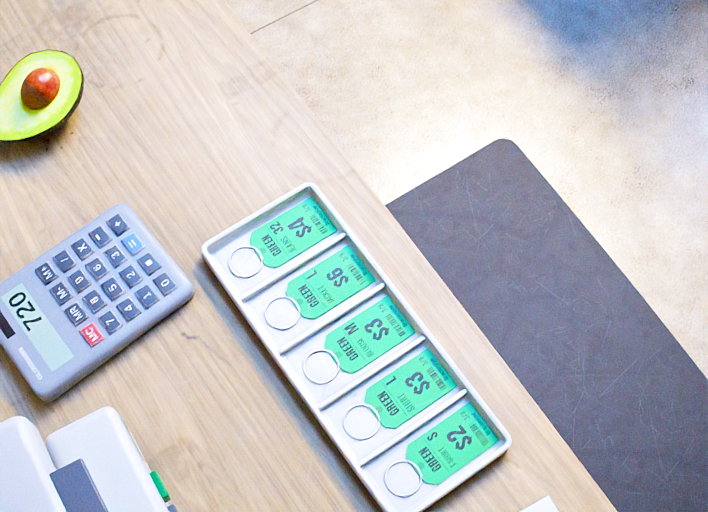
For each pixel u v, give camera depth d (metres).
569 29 2.009
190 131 0.803
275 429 0.702
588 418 1.654
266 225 0.763
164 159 0.791
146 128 0.803
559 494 0.687
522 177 1.848
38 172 0.783
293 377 0.704
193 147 0.797
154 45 0.839
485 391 0.719
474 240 1.789
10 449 0.557
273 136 0.803
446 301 0.747
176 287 0.730
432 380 0.715
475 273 1.761
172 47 0.839
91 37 0.842
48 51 0.781
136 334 0.718
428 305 0.746
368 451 0.693
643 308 1.743
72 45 0.838
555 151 1.881
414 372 0.717
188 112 0.811
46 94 0.766
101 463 0.616
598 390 1.676
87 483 0.554
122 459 0.618
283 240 0.758
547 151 1.880
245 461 0.691
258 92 0.821
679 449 1.634
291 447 0.696
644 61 1.983
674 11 2.047
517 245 1.787
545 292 1.750
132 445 0.627
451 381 0.715
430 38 1.984
